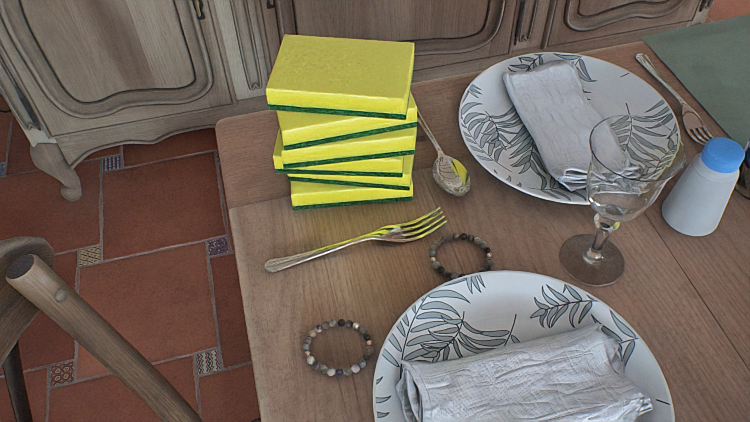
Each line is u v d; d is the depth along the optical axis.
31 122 1.587
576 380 0.619
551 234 0.755
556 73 0.888
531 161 0.816
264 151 0.844
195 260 1.682
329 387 0.643
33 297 0.626
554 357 0.633
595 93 0.892
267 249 0.748
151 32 1.481
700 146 0.838
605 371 0.626
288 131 0.668
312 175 0.762
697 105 0.886
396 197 0.782
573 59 0.916
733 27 0.987
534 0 1.696
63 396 1.459
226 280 1.642
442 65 1.762
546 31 1.767
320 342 0.674
